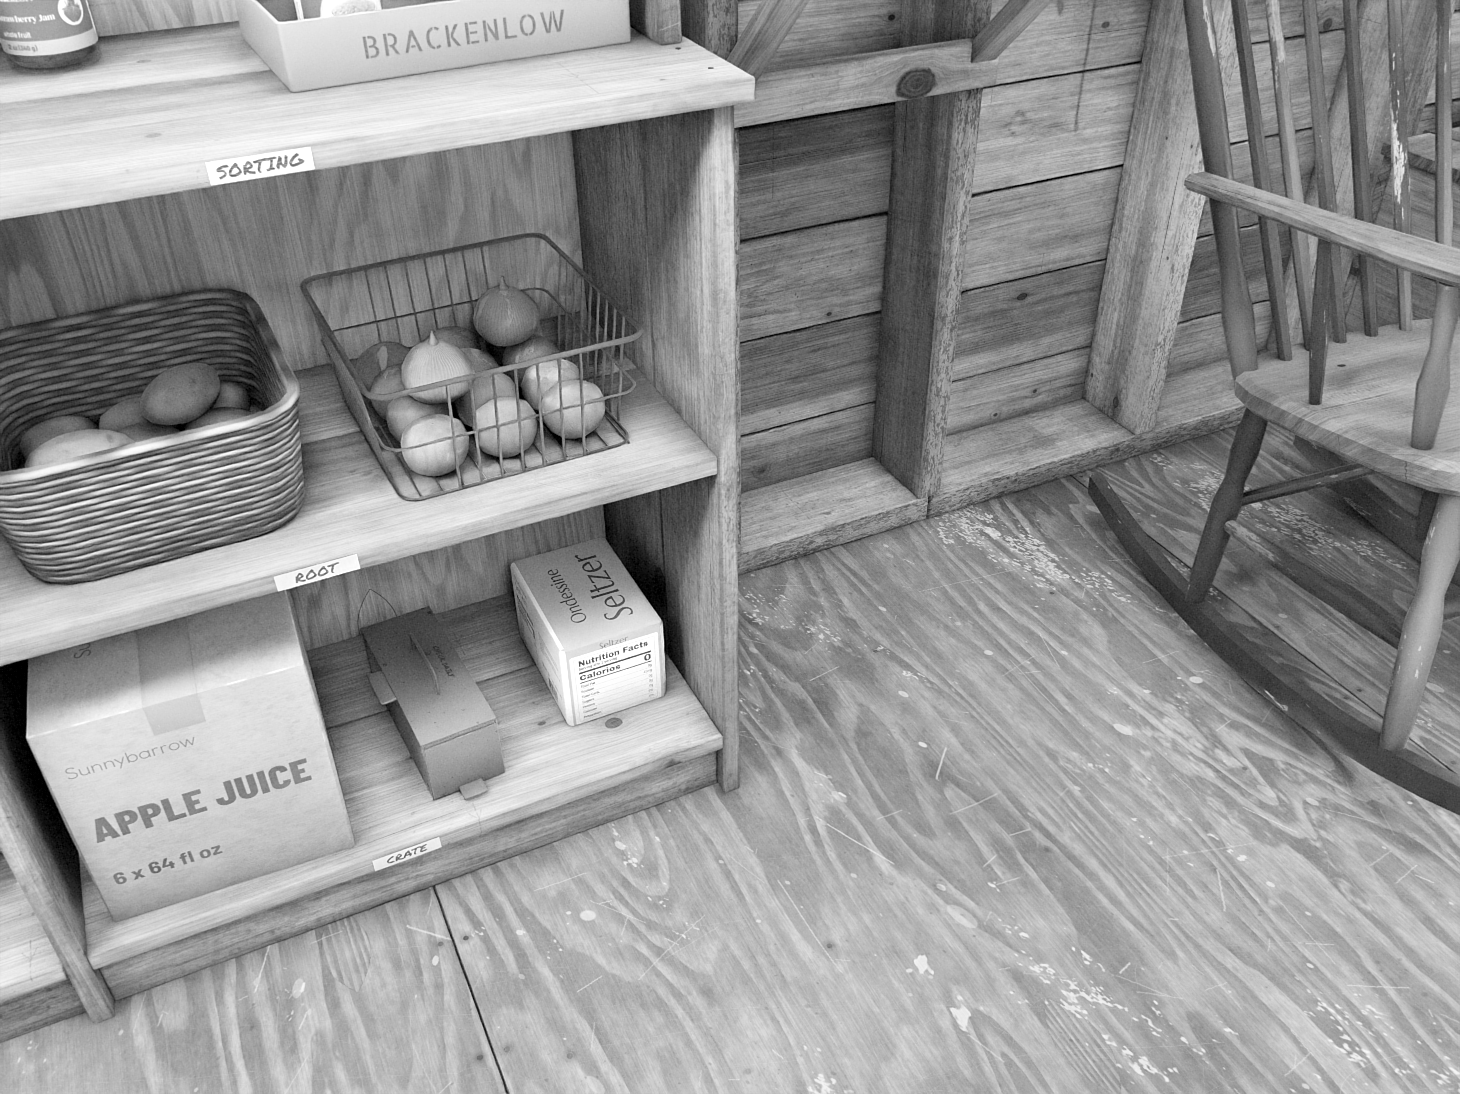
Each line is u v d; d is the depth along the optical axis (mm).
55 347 1270
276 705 1246
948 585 1927
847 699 1724
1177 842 1518
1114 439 2181
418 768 1480
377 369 1354
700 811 1564
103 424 1273
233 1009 1344
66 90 1051
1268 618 1858
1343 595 1555
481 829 1430
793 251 1854
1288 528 2041
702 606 1468
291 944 1410
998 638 1826
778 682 1753
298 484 1190
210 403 1257
